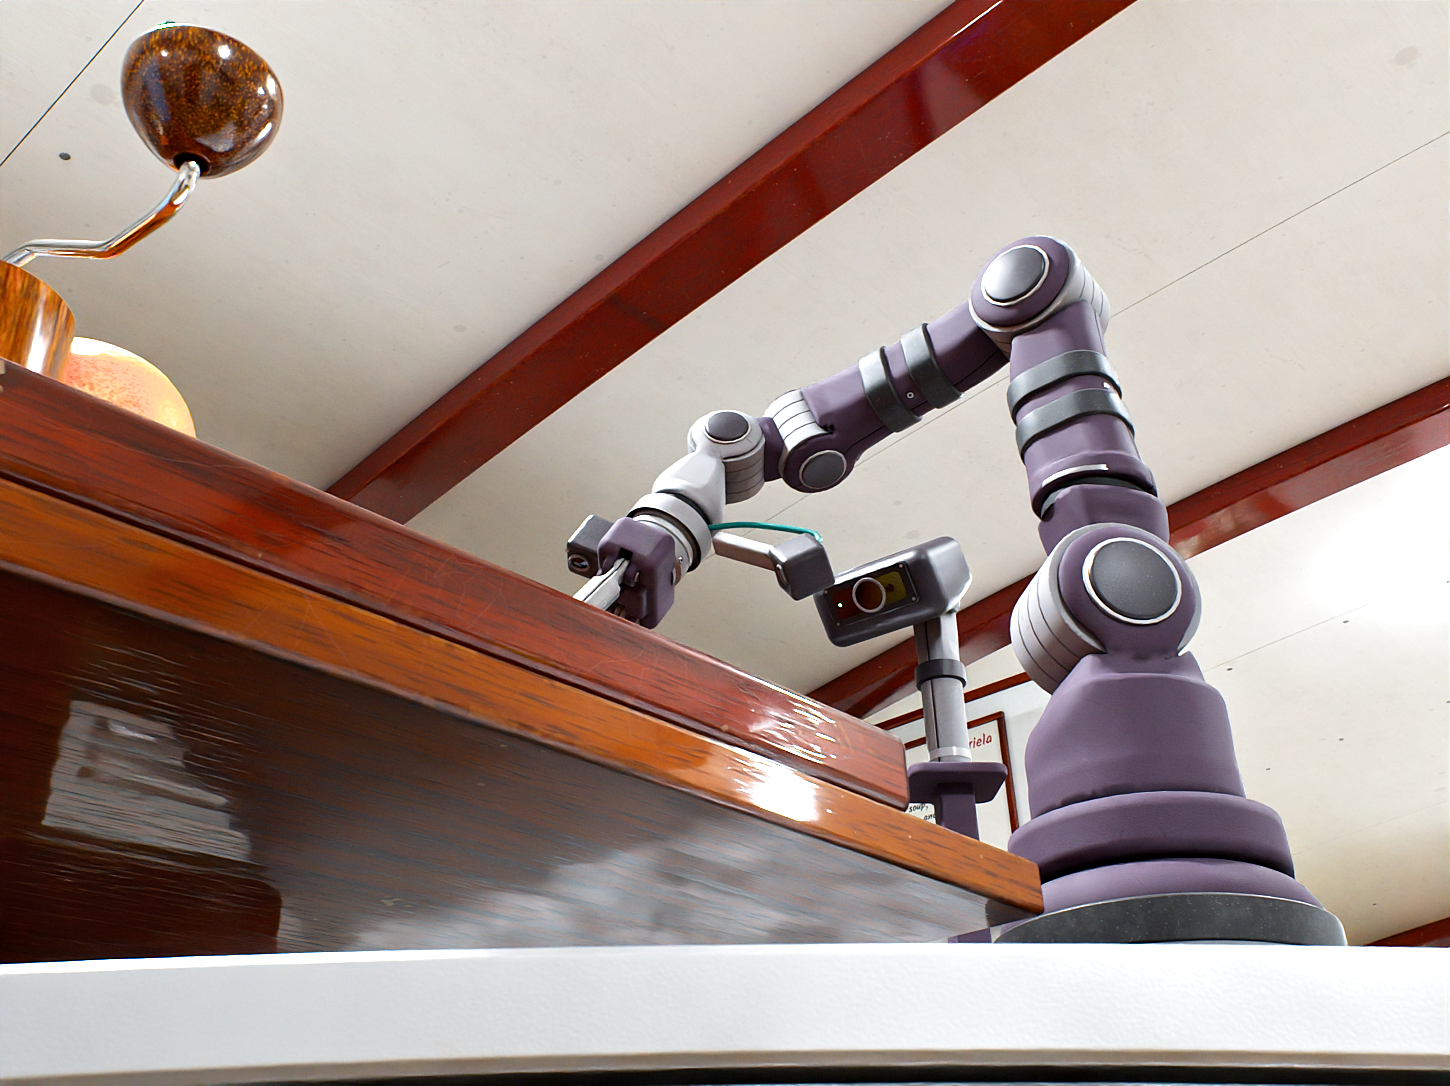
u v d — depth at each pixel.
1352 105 2.010
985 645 3.065
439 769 0.409
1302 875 4.507
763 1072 0.211
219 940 0.542
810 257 2.166
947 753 1.008
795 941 0.570
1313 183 2.127
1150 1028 0.212
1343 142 2.065
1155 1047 0.211
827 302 2.249
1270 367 2.476
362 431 2.378
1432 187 2.151
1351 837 4.301
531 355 2.200
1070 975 0.215
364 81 1.847
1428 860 4.508
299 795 0.423
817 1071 0.212
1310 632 3.272
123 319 2.129
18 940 0.530
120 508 0.333
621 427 2.444
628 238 2.101
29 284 0.485
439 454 2.361
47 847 0.451
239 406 2.298
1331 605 3.178
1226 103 1.990
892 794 0.508
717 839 0.467
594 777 0.418
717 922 0.546
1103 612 0.656
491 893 0.507
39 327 0.483
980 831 2.953
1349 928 4.936
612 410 2.407
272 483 0.364
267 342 2.196
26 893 0.487
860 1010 0.210
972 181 2.070
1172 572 0.667
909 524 2.770
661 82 1.885
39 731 0.378
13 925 0.515
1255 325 2.382
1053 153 2.039
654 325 2.172
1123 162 2.064
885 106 1.875
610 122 1.930
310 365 2.244
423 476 2.401
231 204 1.984
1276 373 2.491
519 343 2.229
